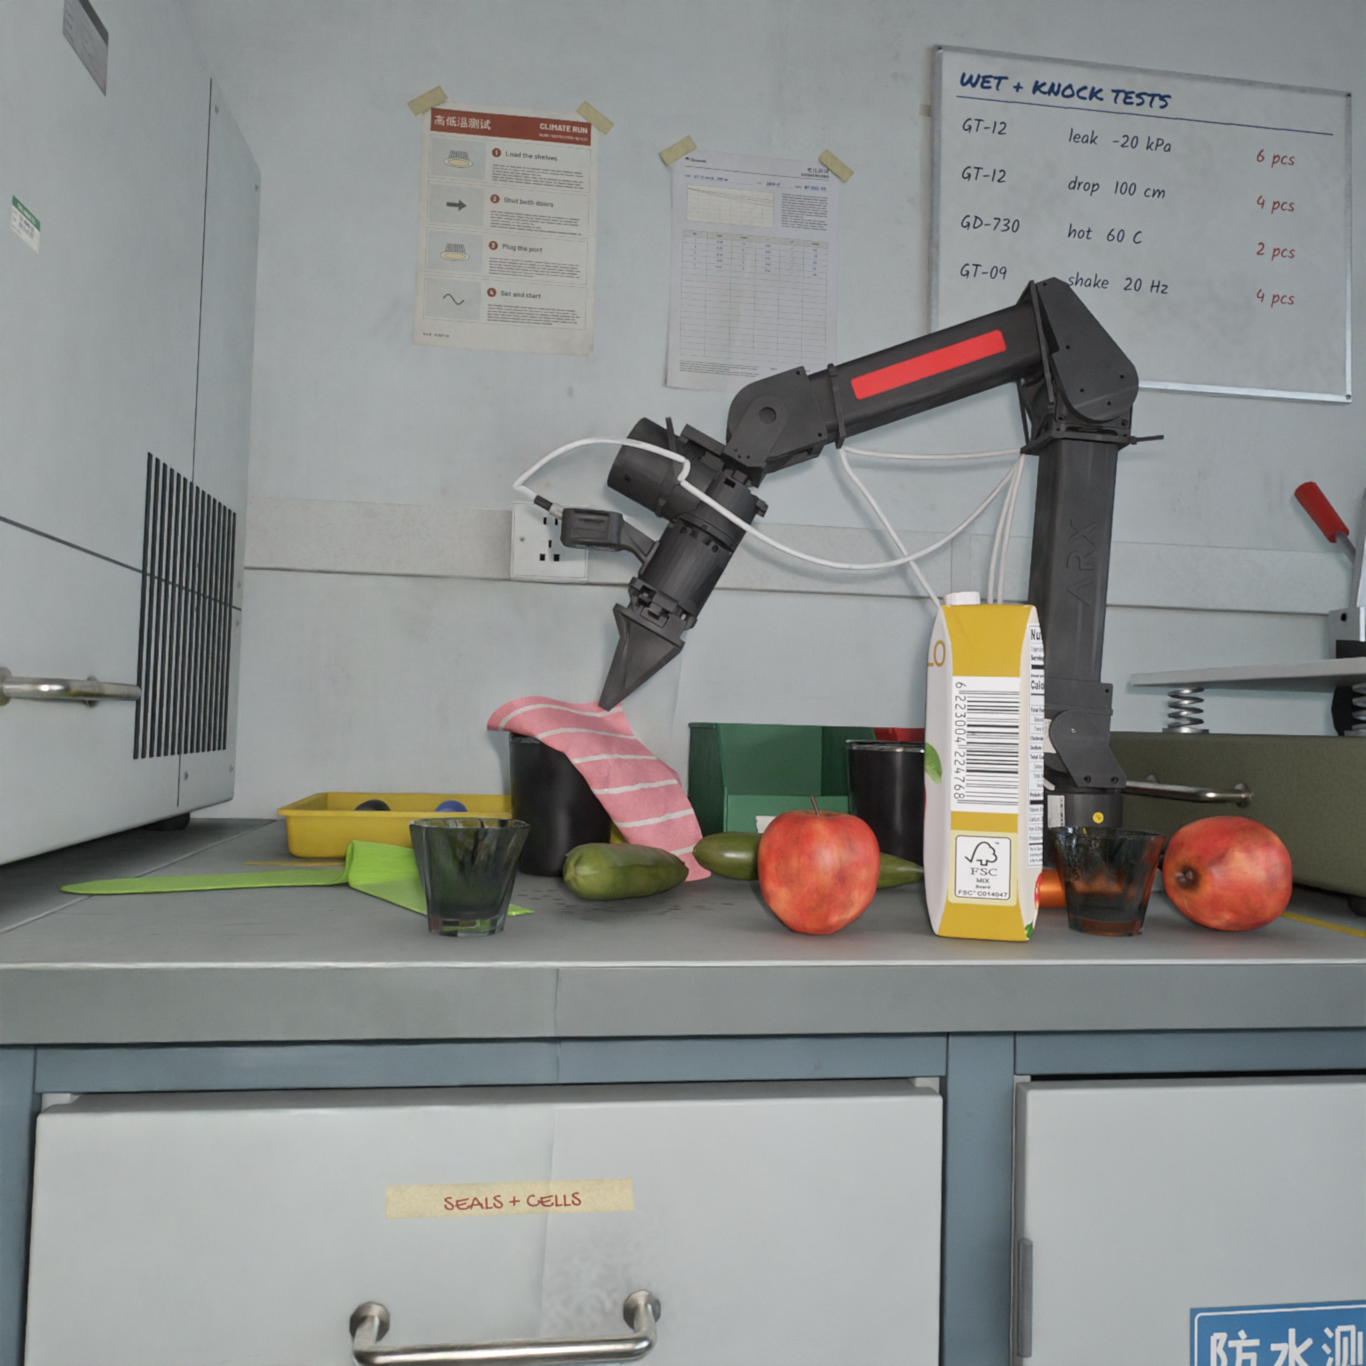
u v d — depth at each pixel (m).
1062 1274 0.606
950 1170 0.612
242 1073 0.562
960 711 0.621
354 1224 0.561
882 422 0.874
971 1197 0.613
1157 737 0.947
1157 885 0.829
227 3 1.267
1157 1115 0.617
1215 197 1.417
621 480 0.850
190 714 0.985
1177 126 1.414
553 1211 0.575
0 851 0.634
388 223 1.283
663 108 1.334
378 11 1.291
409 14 1.295
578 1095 0.592
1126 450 1.400
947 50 1.375
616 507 1.307
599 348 1.311
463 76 1.301
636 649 0.853
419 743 1.264
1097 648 0.832
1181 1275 0.615
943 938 0.624
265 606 1.247
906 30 1.381
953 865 0.618
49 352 0.677
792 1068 0.602
